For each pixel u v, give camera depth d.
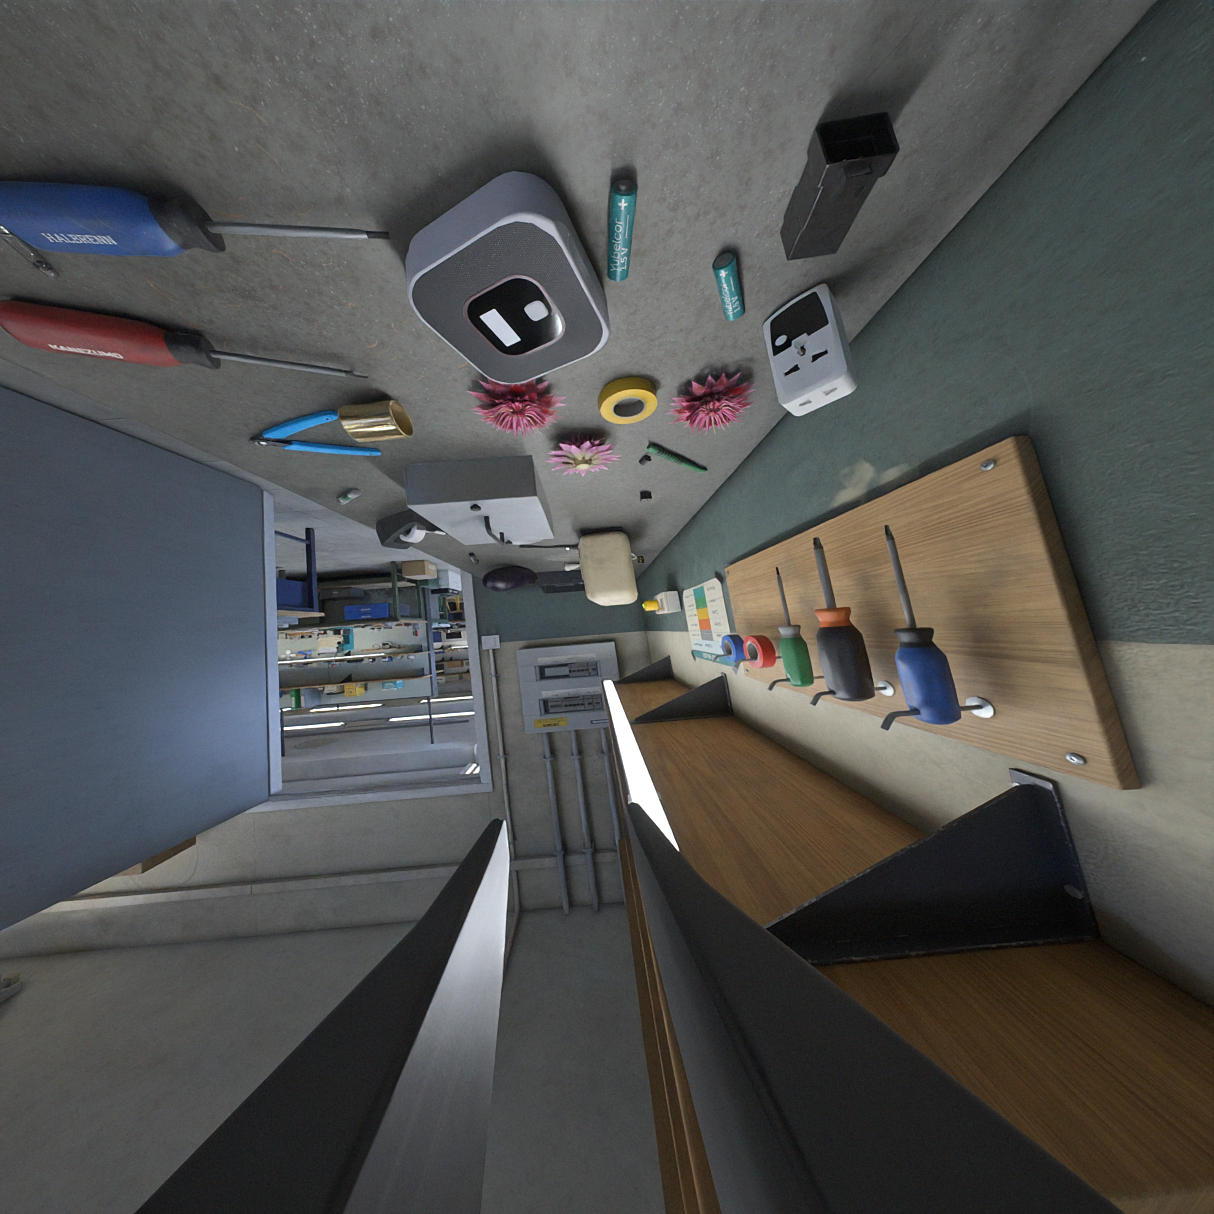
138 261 0.215
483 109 0.164
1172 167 0.154
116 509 1.322
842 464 0.362
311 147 0.172
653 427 0.440
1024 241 0.204
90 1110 1.032
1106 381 0.181
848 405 0.344
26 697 1.064
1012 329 0.214
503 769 1.709
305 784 3.445
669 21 0.144
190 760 1.427
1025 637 0.219
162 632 1.401
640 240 0.225
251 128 0.164
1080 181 0.180
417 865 1.672
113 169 0.174
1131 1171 0.127
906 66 0.161
